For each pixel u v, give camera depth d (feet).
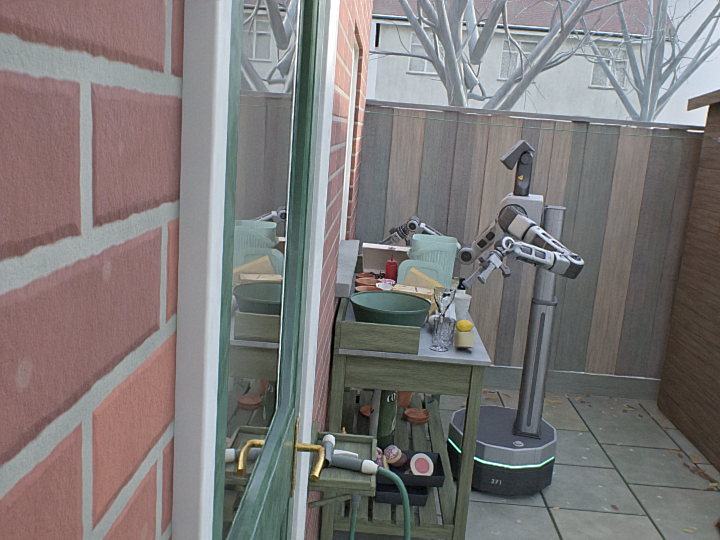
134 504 1.333
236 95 1.941
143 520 1.399
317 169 4.448
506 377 15.283
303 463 4.904
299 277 4.197
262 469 3.498
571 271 9.169
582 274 14.796
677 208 14.465
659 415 14.508
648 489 11.320
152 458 1.426
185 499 1.611
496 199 14.526
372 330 8.091
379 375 8.279
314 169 4.403
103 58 1.020
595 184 14.411
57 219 0.915
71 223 0.957
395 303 9.182
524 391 10.798
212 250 1.505
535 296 10.561
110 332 1.136
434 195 14.542
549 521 10.131
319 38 4.057
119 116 1.099
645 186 14.391
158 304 1.381
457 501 8.552
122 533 1.277
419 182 14.526
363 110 13.073
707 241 13.210
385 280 10.436
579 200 14.486
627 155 14.276
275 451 3.725
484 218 14.612
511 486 10.508
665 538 9.941
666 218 14.541
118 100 1.090
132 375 1.261
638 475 11.775
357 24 8.320
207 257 1.495
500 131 14.247
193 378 1.551
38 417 0.907
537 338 10.588
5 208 0.785
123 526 1.280
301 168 4.050
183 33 1.401
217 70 1.423
